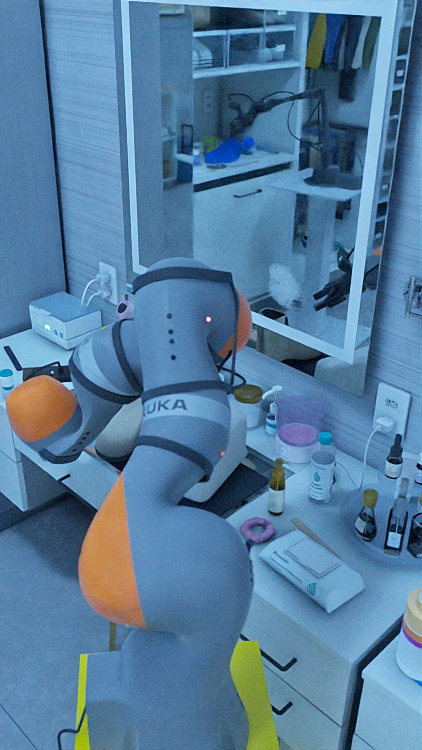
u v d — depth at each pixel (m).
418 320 1.481
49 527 2.636
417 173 1.370
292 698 1.407
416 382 1.537
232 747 1.132
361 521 1.450
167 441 1.022
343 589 1.330
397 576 1.406
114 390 1.236
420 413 1.558
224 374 1.994
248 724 1.194
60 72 2.060
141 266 2.037
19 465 2.023
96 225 2.192
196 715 1.056
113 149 2.007
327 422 1.770
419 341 1.496
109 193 2.089
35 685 2.057
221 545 0.965
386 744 1.243
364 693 1.239
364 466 1.590
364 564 1.433
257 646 1.341
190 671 1.014
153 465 1.012
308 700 1.375
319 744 1.394
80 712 1.218
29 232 2.231
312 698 1.358
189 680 1.020
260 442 1.797
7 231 2.176
